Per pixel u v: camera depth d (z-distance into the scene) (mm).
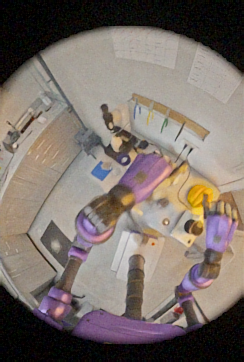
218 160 495
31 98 960
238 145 333
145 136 809
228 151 400
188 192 695
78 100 880
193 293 985
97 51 312
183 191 700
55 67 521
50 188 1642
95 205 267
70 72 533
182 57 204
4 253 892
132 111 637
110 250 1495
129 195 305
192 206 663
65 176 1813
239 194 1286
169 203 695
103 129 1191
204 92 272
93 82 552
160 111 489
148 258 1174
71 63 441
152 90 410
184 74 259
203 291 887
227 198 1455
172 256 1386
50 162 1363
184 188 703
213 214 374
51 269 1364
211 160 537
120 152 763
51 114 976
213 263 343
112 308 1254
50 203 1742
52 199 1753
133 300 496
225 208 372
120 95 557
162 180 338
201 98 301
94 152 1845
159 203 673
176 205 687
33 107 1062
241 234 1032
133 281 701
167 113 413
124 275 1151
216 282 840
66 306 272
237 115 246
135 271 842
